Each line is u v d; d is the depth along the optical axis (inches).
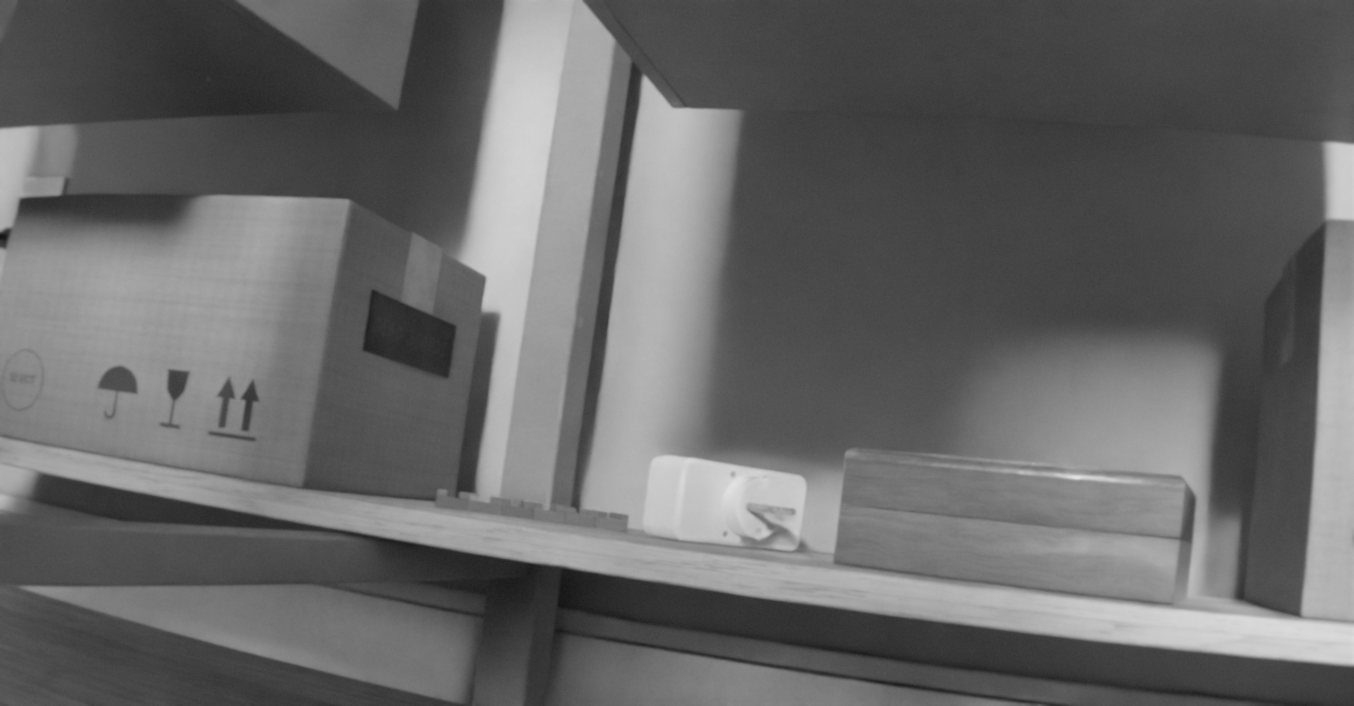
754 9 22.67
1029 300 31.87
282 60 28.77
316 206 27.26
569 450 33.52
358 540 23.91
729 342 34.54
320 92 31.14
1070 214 31.83
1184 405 30.04
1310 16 18.37
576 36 34.51
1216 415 29.70
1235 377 29.67
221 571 19.65
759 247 34.69
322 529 38.12
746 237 34.87
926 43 23.03
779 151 34.94
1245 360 29.64
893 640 31.67
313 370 26.60
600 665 33.72
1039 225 32.07
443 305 32.45
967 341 32.27
